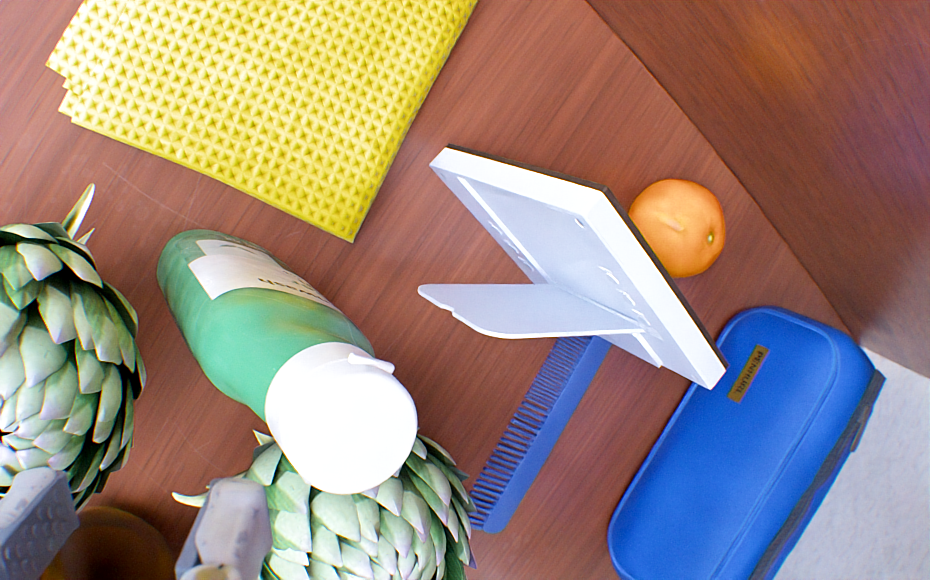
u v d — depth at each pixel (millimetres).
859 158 371
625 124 447
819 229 492
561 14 405
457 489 321
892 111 310
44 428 212
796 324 481
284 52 328
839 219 455
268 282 273
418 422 434
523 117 412
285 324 244
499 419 462
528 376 464
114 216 322
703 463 479
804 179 440
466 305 354
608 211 294
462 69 386
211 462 379
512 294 386
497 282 434
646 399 522
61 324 213
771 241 544
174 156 317
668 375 526
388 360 414
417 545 298
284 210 359
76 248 261
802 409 447
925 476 573
